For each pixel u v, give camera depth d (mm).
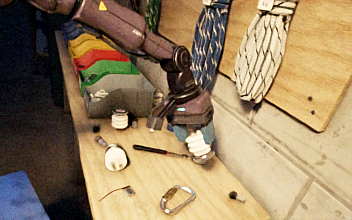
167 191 616
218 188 686
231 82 761
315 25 489
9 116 2059
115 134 820
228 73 737
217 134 846
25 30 4576
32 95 2453
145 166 707
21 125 1982
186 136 587
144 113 958
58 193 1465
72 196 1466
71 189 1511
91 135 788
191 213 588
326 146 510
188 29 924
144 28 390
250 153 710
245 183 738
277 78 580
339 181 492
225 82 787
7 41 3796
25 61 3216
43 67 3157
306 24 506
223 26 674
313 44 495
